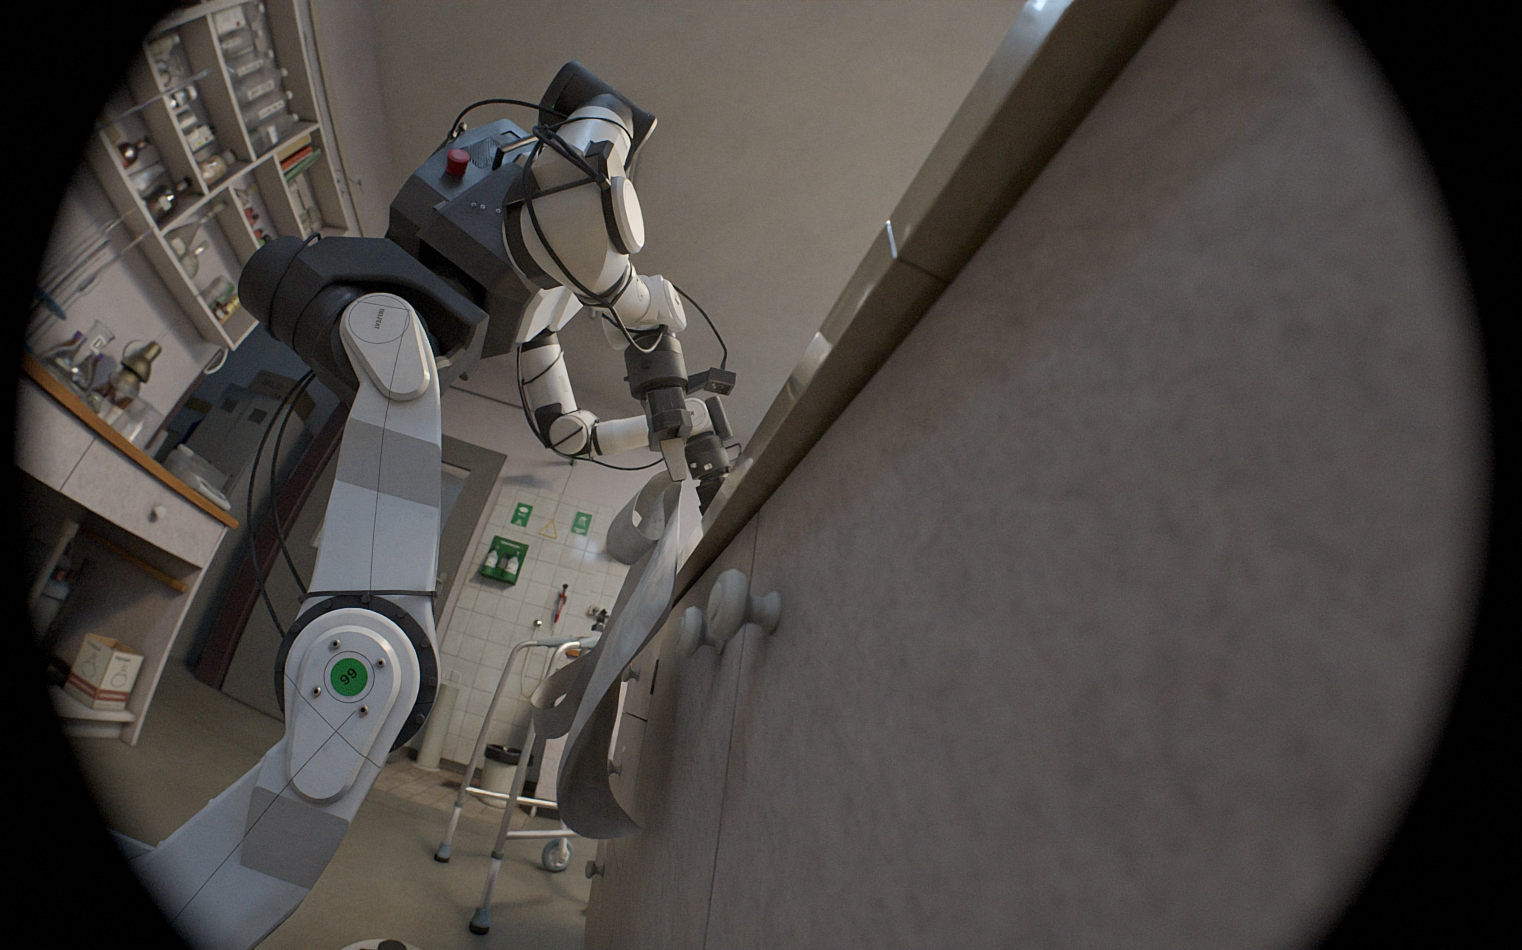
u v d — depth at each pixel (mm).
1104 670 58
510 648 2457
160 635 705
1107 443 69
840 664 139
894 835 87
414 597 337
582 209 358
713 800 210
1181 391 56
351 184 1674
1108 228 76
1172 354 59
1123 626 57
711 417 923
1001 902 55
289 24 816
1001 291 110
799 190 2006
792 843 125
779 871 125
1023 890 52
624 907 350
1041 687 68
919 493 126
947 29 1285
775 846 135
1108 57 73
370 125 1615
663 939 209
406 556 346
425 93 1565
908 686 104
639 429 884
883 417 161
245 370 2433
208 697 1203
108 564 675
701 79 1589
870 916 80
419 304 480
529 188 352
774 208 2105
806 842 118
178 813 451
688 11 1344
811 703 148
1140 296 67
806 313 2660
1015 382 98
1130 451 64
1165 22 57
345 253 375
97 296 611
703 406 870
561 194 363
